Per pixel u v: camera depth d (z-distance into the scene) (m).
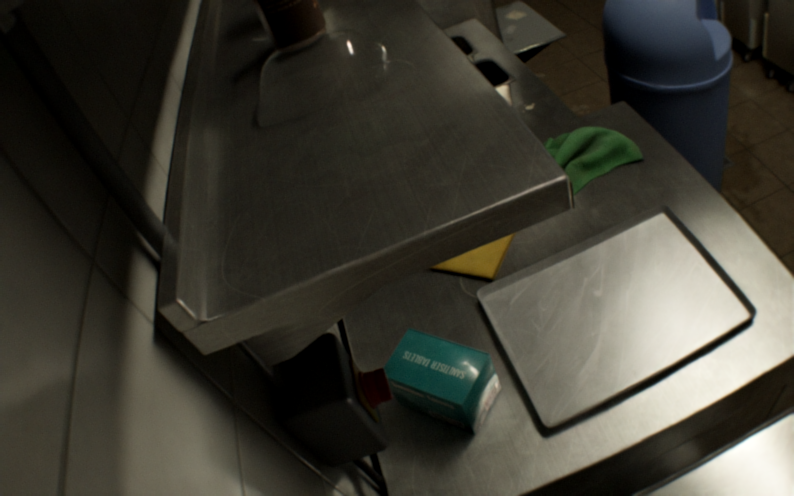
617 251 0.971
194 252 0.434
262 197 0.473
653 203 1.022
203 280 0.421
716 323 0.805
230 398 0.481
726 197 2.146
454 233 0.388
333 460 0.639
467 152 0.430
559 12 3.629
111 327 0.340
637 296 0.895
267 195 0.472
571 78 3.048
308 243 0.414
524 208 0.388
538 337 0.907
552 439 0.782
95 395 0.290
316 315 0.513
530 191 0.383
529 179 0.389
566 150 1.133
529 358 0.886
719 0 2.712
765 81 2.544
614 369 0.821
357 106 0.526
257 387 0.557
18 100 0.310
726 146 2.335
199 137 0.561
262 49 0.707
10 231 0.265
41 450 0.222
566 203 0.395
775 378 0.768
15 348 0.236
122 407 0.312
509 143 0.422
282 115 0.561
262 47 0.712
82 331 0.304
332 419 0.575
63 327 0.286
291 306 0.398
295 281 0.391
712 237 0.922
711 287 0.852
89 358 0.300
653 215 0.994
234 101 0.623
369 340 1.017
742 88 2.564
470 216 0.384
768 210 2.020
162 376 0.380
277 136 0.535
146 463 0.308
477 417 0.814
